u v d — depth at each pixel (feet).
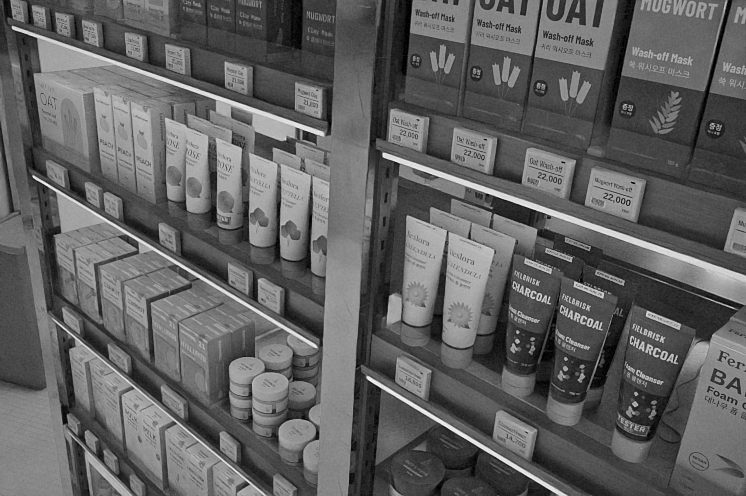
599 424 2.527
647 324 2.239
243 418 4.065
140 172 4.067
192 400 4.240
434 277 2.770
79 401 5.594
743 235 1.834
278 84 2.953
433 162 2.442
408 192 4.281
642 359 2.254
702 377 2.088
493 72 2.308
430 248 2.746
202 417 4.185
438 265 2.749
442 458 3.344
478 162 2.333
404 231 3.941
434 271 2.759
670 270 3.706
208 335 4.031
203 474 4.455
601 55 2.053
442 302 2.930
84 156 4.417
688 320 3.243
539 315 2.509
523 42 2.209
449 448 3.387
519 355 2.579
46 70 4.797
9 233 9.273
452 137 2.424
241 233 3.662
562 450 2.460
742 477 2.084
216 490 4.480
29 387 9.820
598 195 2.077
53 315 5.227
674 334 2.188
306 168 3.365
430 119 2.467
